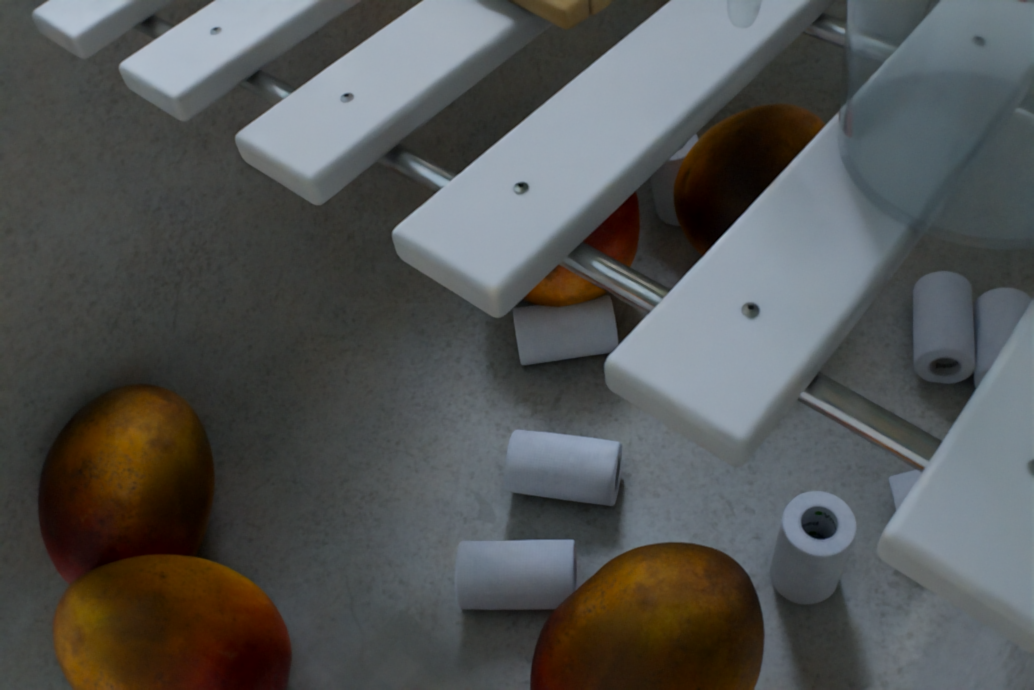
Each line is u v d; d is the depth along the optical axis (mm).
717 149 682
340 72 411
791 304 304
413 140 800
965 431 268
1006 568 241
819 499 559
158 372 701
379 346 767
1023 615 233
